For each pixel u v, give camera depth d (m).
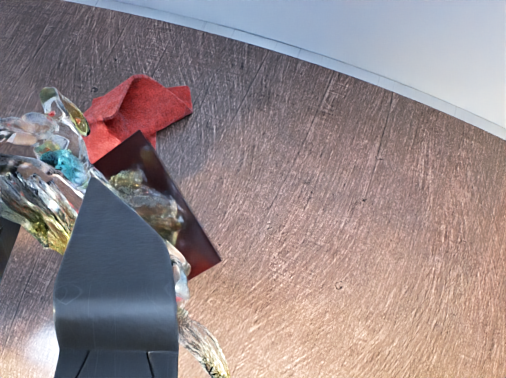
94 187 0.122
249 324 0.435
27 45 0.535
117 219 0.096
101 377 0.068
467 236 0.411
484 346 0.391
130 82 0.449
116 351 0.071
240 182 0.460
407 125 0.439
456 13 0.330
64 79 0.516
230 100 0.477
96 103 0.466
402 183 0.431
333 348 0.418
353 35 0.420
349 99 0.455
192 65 0.492
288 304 0.432
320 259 0.433
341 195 0.440
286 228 0.444
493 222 0.407
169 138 0.481
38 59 0.528
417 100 0.442
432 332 0.403
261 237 0.447
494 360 0.387
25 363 0.466
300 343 0.424
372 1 0.368
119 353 0.071
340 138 0.449
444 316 0.403
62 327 0.070
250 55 0.482
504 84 0.368
